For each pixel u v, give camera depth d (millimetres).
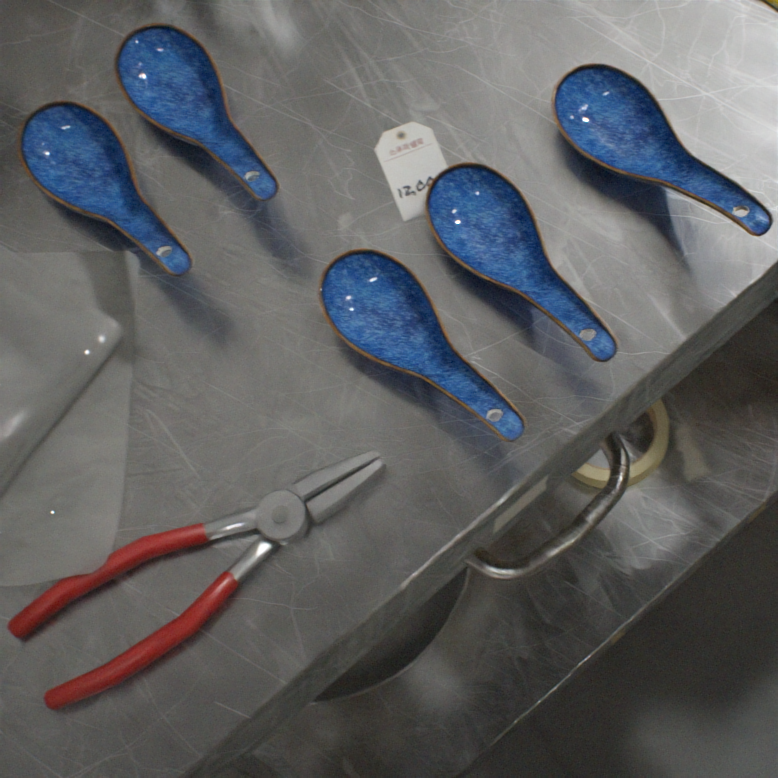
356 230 886
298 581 828
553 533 1546
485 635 1521
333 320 853
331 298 861
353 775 1492
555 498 1556
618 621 1515
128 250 893
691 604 1717
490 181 874
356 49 920
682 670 1697
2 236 901
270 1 933
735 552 1730
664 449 1545
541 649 1513
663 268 865
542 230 877
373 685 1406
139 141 913
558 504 1554
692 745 1673
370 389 857
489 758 1685
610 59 905
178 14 935
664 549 1533
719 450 1558
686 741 1674
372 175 895
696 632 1707
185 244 891
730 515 1538
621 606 1519
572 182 884
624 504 1549
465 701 1504
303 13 929
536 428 843
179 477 850
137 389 867
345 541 832
